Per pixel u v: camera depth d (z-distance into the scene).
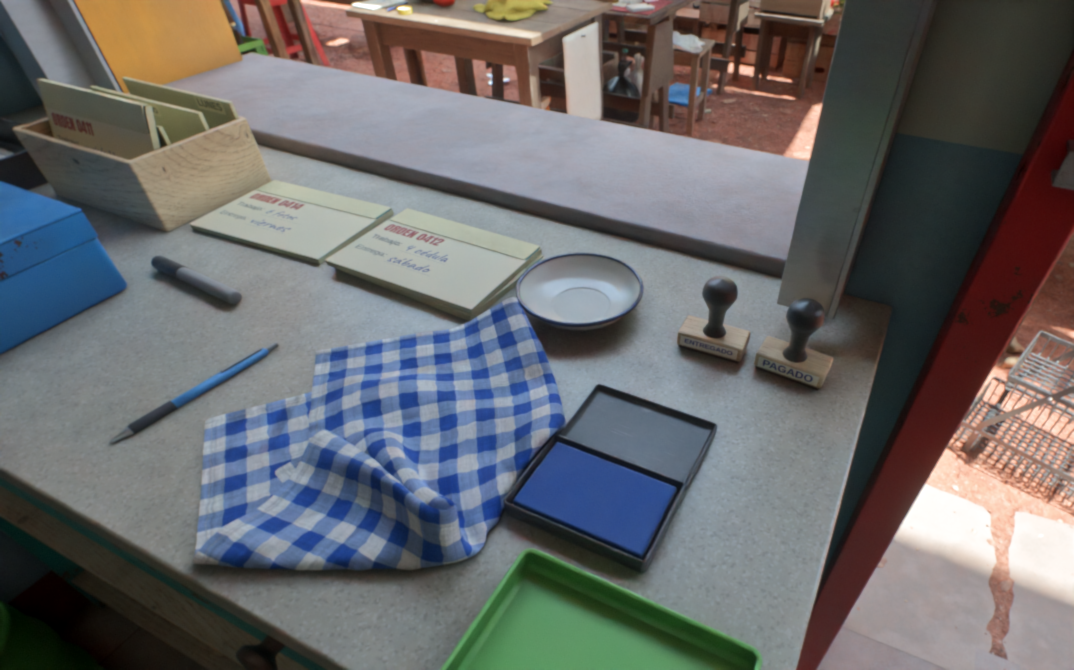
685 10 4.429
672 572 0.403
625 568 0.404
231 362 0.547
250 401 0.512
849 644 1.293
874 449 0.764
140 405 0.506
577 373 0.544
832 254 0.531
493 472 0.443
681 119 3.499
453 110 0.957
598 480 0.440
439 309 0.609
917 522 1.519
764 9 3.549
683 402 0.519
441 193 0.793
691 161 0.831
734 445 0.485
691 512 0.438
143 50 0.983
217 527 0.420
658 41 2.708
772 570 0.405
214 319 0.592
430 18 2.116
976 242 0.556
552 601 0.384
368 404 0.497
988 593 1.385
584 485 0.436
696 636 0.365
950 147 0.516
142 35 0.975
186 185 0.712
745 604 0.387
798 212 0.520
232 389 0.522
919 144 0.525
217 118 0.761
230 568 0.400
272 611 0.379
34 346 0.559
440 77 3.974
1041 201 0.469
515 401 0.504
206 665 1.127
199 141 0.710
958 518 1.530
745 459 0.474
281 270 0.656
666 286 0.646
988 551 1.464
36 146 0.716
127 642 1.272
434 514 0.381
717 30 4.187
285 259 0.672
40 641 1.013
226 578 0.395
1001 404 1.818
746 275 0.664
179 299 0.615
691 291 0.640
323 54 4.050
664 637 0.368
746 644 0.349
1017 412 1.525
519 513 0.421
